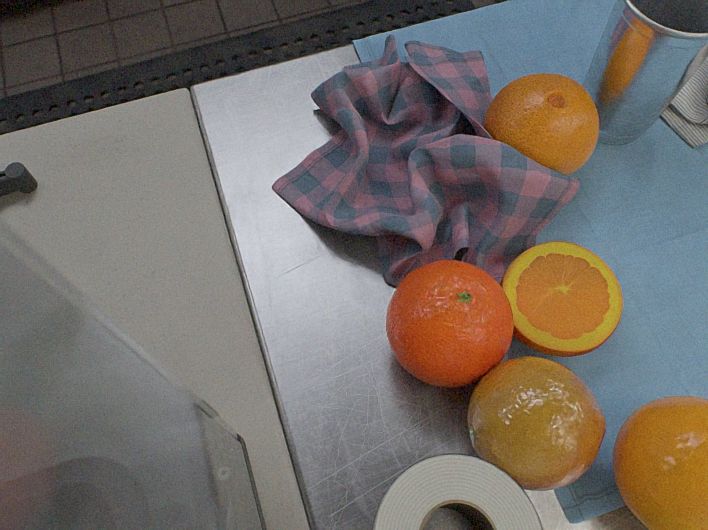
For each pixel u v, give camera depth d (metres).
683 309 0.425
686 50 0.378
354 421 0.396
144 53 1.723
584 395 0.334
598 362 0.410
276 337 0.421
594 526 0.368
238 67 1.678
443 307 0.348
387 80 0.469
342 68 0.519
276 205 0.465
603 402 0.398
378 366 0.412
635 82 0.413
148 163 0.483
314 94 0.488
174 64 1.686
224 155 0.486
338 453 0.388
